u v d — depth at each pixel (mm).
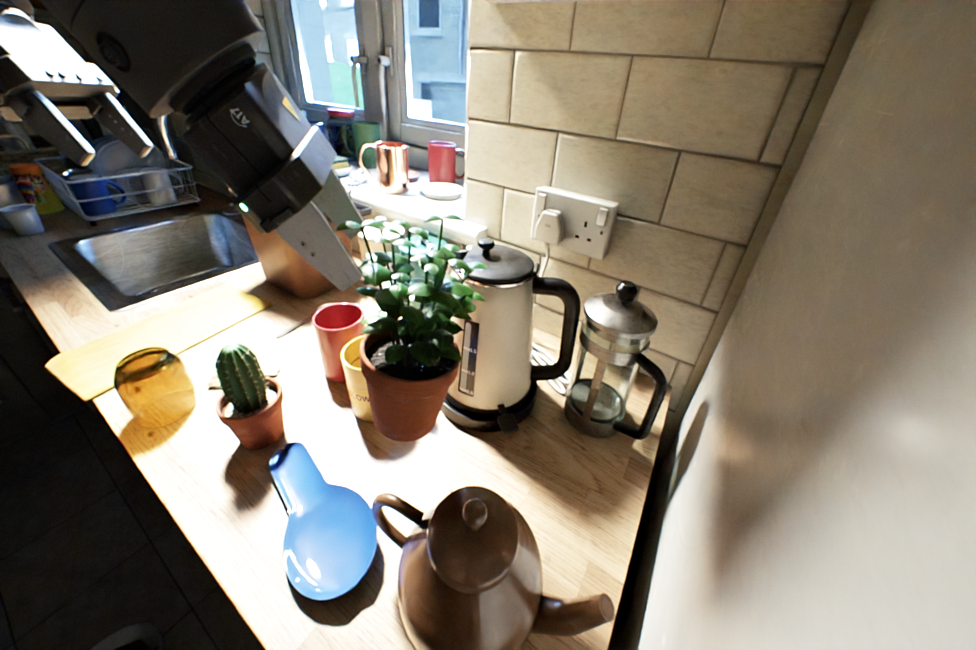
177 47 181
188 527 391
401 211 806
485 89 629
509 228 715
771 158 452
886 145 206
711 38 441
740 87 443
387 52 1061
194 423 503
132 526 1252
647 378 663
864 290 176
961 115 145
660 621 321
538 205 618
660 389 438
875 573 110
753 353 335
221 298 763
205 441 481
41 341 1422
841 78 359
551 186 635
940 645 83
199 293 782
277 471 446
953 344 111
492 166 682
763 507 202
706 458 370
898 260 156
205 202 1282
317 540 387
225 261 1255
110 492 1345
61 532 1215
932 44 190
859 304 176
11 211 916
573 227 604
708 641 210
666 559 383
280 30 1291
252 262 917
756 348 331
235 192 226
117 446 1503
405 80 1100
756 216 485
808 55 399
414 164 1166
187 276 1179
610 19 489
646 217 565
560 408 583
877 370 144
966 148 135
